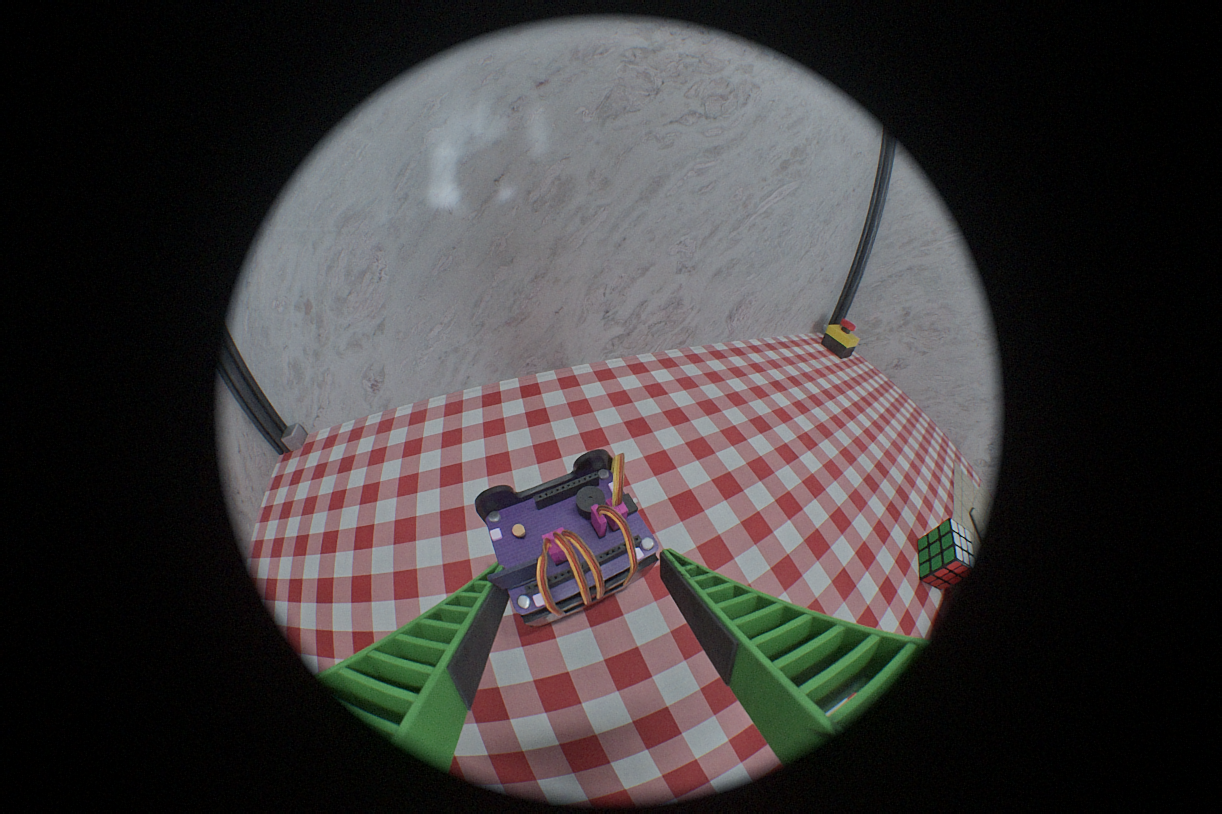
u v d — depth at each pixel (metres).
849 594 0.144
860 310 0.470
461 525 0.193
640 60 0.119
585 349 0.353
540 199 0.208
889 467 0.246
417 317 0.234
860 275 0.431
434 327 0.251
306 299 0.152
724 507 0.219
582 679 0.119
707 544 0.194
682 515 0.214
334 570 0.133
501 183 0.183
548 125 0.156
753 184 0.254
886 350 0.429
